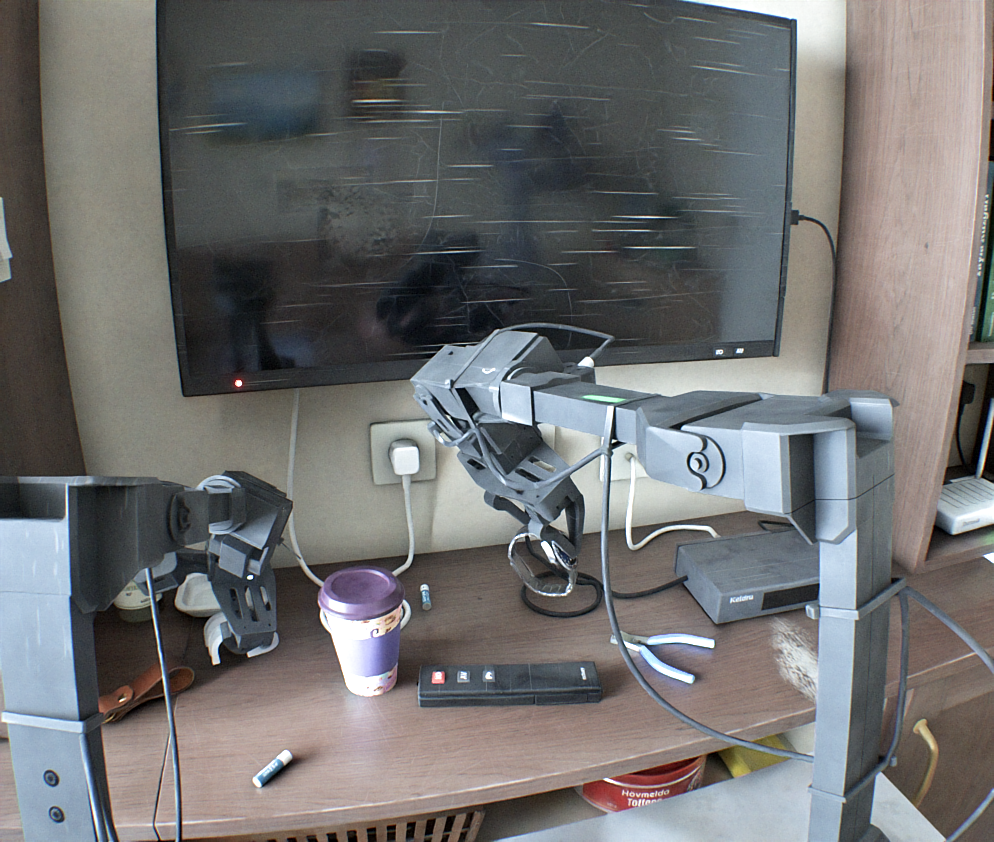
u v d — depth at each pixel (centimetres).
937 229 80.0
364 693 70.0
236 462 88.2
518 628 81.8
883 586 33.5
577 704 69.1
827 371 95.1
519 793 60.0
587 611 84.3
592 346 84.4
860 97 89.6
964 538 94.5
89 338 78.8
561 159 76.5
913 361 87.0
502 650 77.8
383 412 91.1
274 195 70.4
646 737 64.3
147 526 30.6
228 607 66.3
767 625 80.8
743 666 73.8
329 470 91.6
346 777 59.3
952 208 77.0
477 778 59.7
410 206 74.3
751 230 84.8
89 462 83.2
